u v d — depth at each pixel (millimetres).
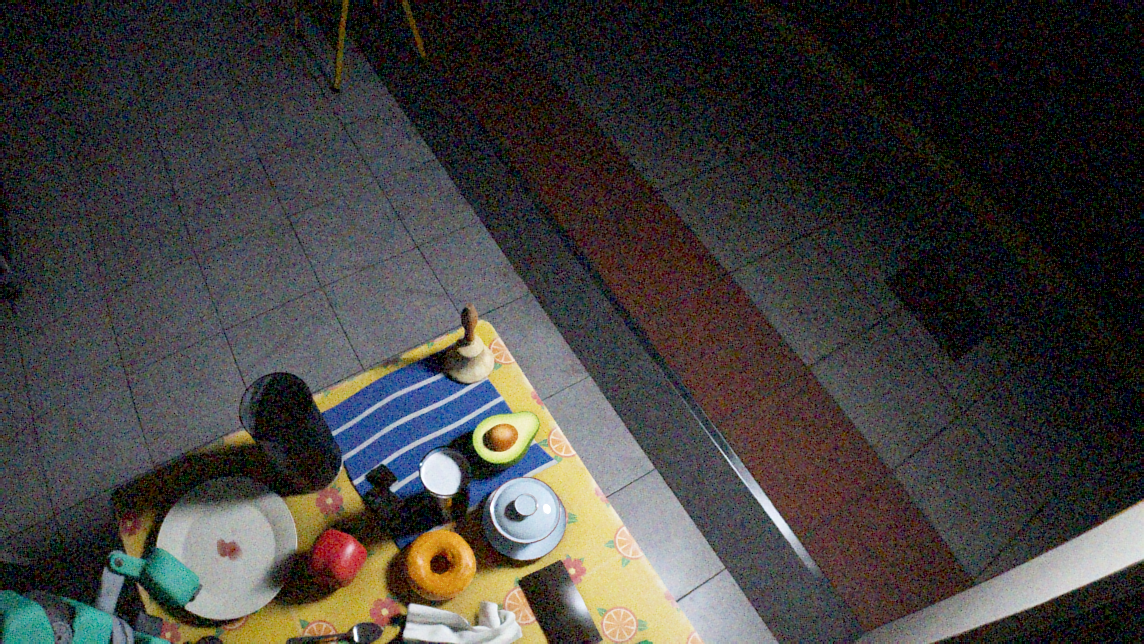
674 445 1965
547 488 1026
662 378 2077
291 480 1013
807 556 1816
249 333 2047
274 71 2689
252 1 2957
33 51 2736
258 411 966
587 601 1002
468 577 978
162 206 2282
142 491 1025
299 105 2585
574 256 2288
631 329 2157
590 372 2069
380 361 2035
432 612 951
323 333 2068
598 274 2257
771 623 1715
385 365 1182
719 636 1691
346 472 1077
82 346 1972
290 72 2689
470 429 1132
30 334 1976
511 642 935
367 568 1002
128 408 1882
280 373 936
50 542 1649
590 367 2077
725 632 1697
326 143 2483
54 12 2905
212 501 1021
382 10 2949
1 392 1861
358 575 995
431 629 953
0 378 1885
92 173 2347
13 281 1978
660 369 2092
